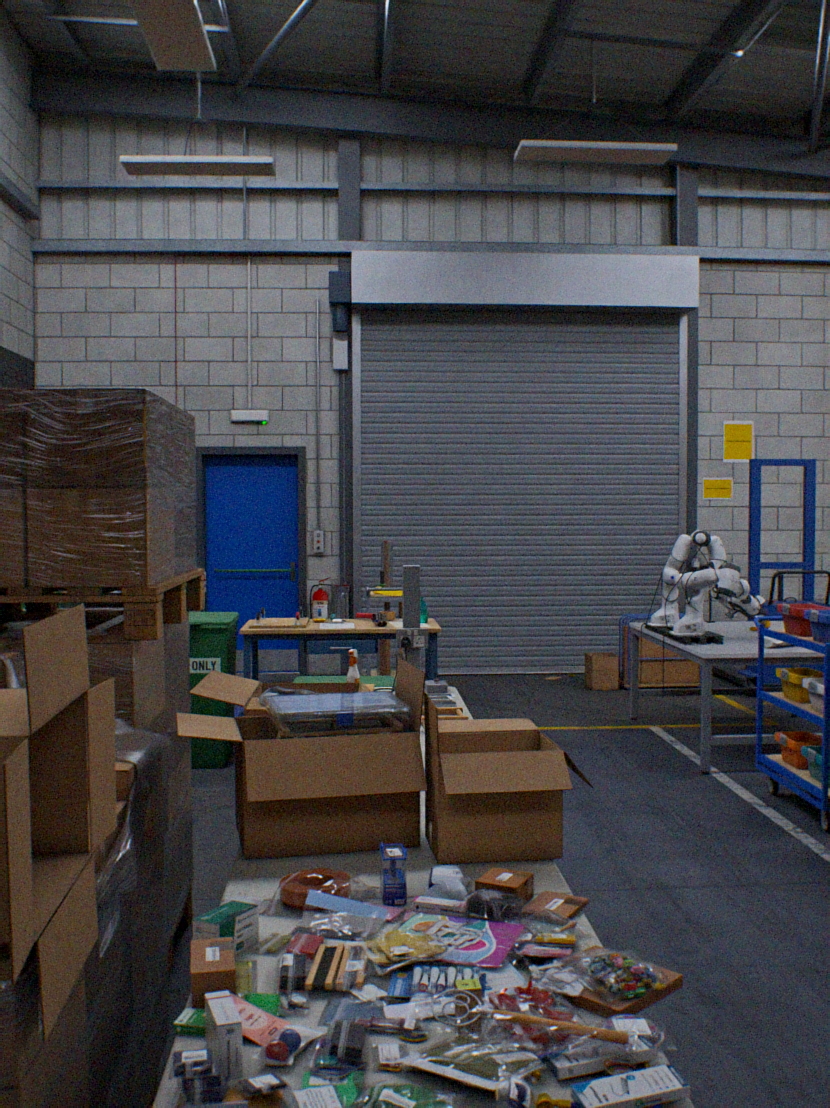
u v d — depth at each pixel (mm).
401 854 2286
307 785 2519
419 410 10076
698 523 10342
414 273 9672
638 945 3868
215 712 6509
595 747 7109
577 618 10257
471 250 9991
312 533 10124
